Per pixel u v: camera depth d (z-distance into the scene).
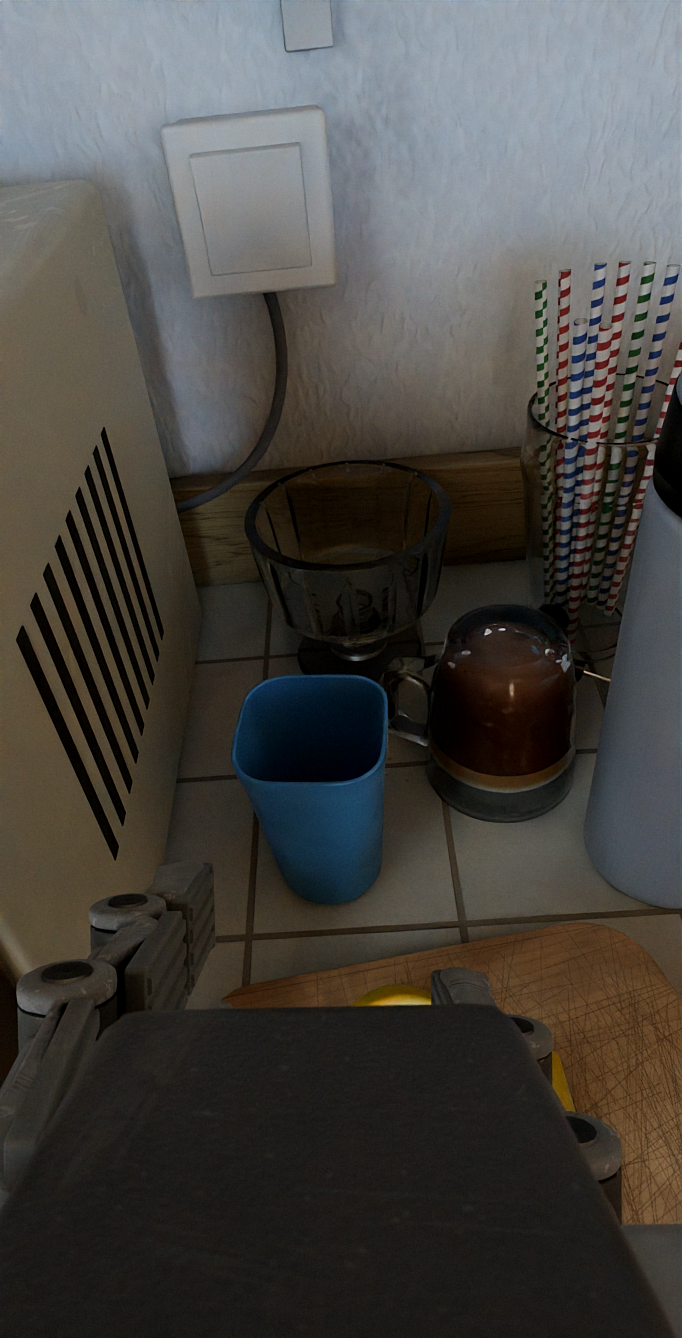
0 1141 0.090
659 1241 0.067
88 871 0.299
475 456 0.543
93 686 0.318
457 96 0.423
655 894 0.372
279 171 0.405
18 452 0.265
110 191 0.449
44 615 0.275
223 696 0.513
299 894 0.394
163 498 0.457
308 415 0.536
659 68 0.417
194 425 0.540
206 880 0.189
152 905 0.163
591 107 0.427
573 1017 0.331
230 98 0.422
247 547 0.577
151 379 0.519
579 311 0.496
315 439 0.548
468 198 0.454
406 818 0.432
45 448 0.289
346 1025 0.059
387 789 0.448
